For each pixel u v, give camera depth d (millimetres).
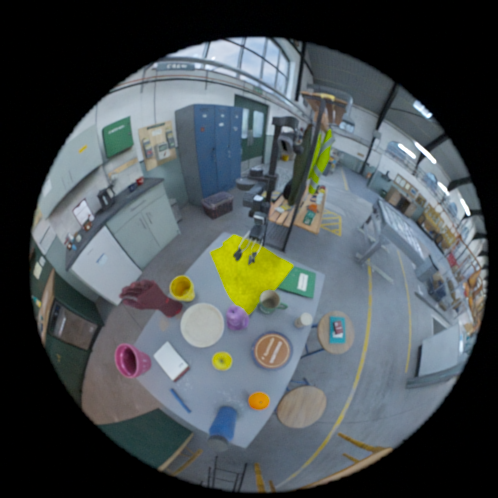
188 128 1100
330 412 688
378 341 1104
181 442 287
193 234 1839
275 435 569
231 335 506
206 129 1243
